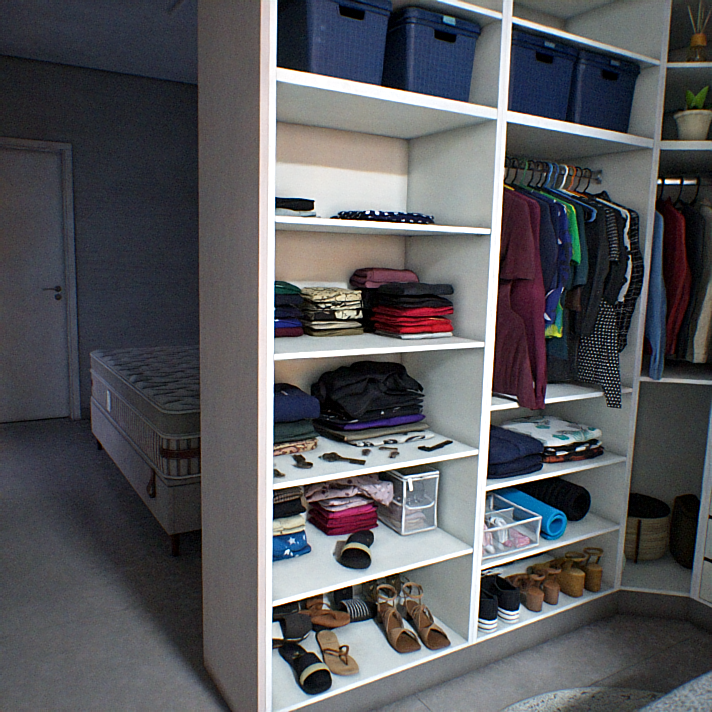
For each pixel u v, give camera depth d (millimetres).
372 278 2156
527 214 2043
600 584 2508
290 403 1942
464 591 2163
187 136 5441
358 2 1671
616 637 2408
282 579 1871
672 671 2209
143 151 5277
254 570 1734
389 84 1877
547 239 2101
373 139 2218
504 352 2147
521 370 2095
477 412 2062
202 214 1936
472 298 2053
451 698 2050
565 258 2145
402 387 2143
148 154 5301
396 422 2148
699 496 2929
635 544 2750
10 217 4953
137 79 5176
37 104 4839
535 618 2321
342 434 2072
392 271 2192
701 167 2705
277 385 2087
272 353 1647
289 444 1964
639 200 2358
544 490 2584
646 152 2323
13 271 5015
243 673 1853
